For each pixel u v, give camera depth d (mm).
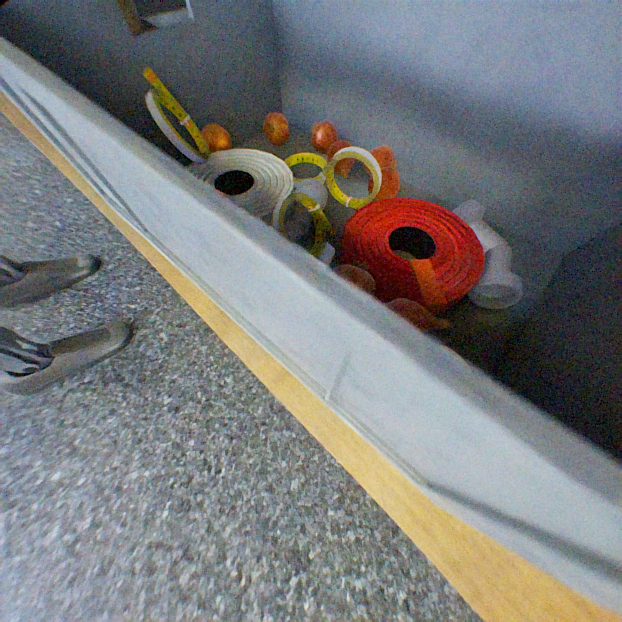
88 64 292
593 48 236
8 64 154
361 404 173
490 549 217
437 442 118
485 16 263
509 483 94
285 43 413
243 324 280
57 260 557
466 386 65
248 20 378
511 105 289
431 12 285
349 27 342
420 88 331
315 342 143
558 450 58
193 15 332
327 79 403
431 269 281
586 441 137
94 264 579
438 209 330
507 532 120
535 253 354
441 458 132
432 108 336
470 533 222
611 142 264
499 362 279
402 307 233
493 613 201
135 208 264
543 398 185
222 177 368
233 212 95
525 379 220
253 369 288
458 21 276
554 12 237
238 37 380
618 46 228
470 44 280
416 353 69
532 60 261
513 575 211
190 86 369
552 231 341
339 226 377
